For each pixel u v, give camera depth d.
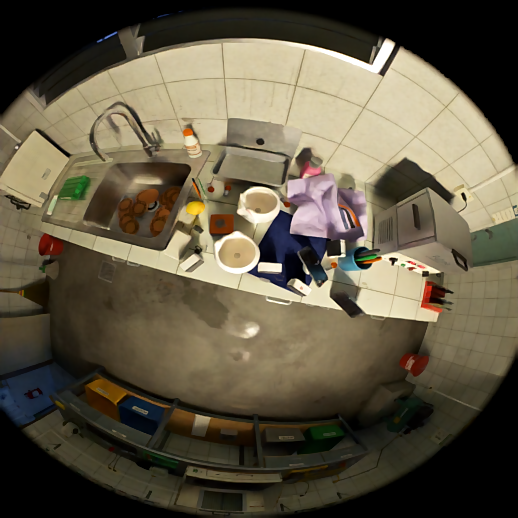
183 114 0.438
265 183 0.537
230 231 0.519
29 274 1.078
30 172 0.375
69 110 0.247
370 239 0.566
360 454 0.387
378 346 1.289
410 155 0.333
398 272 0.549
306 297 0.538
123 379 1.229
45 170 0.482
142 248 0.557
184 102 0.373
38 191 0.504
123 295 1.353
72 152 0.616
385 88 0.138
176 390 1.233
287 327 1.329
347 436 1.007
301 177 0.573
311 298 0.537
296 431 0.946
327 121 0.366
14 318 0.691
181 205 0.574
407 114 0.183
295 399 1.223
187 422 1.023
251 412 1.201
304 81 0.230
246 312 1.346
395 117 0.223
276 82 0.258
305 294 0.475
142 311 1.337
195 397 1.225
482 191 0.183
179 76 0.243
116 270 1.383
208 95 0.340
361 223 0.529
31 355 0.808
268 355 1.296
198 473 0.334
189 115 0.444
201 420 1.012
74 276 1.370
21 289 0.945
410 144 0.288
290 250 0.553
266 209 0.562
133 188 0.796
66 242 1.419
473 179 0.188
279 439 0.826
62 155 0.546
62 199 0.587
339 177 0.601
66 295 1.339
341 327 1.325
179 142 0.621
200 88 0.306
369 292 0.539
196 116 0.450
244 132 0.505
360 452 0.421
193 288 1.369
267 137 0.509
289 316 1.342
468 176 0.201
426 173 0.359
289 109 0.361
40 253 1.147
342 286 0.543
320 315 1.341
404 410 0.694
